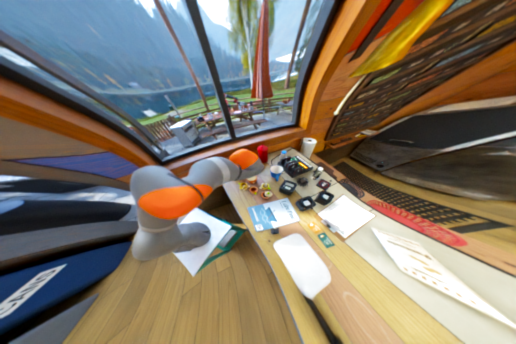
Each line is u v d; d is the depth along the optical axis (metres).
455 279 0.460
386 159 1.662
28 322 1.254
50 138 0.465
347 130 1.303
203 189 0.304
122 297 1.202
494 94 1.521
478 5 0.754
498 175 1.337
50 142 0.474
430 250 0.516
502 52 1.205
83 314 1.205
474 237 1.291
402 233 0.546
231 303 1.037
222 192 1.443
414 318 0.428
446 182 1.483
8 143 0.466
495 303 0.460
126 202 2.047
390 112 1.351
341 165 2.129
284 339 0.951
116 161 0.589
